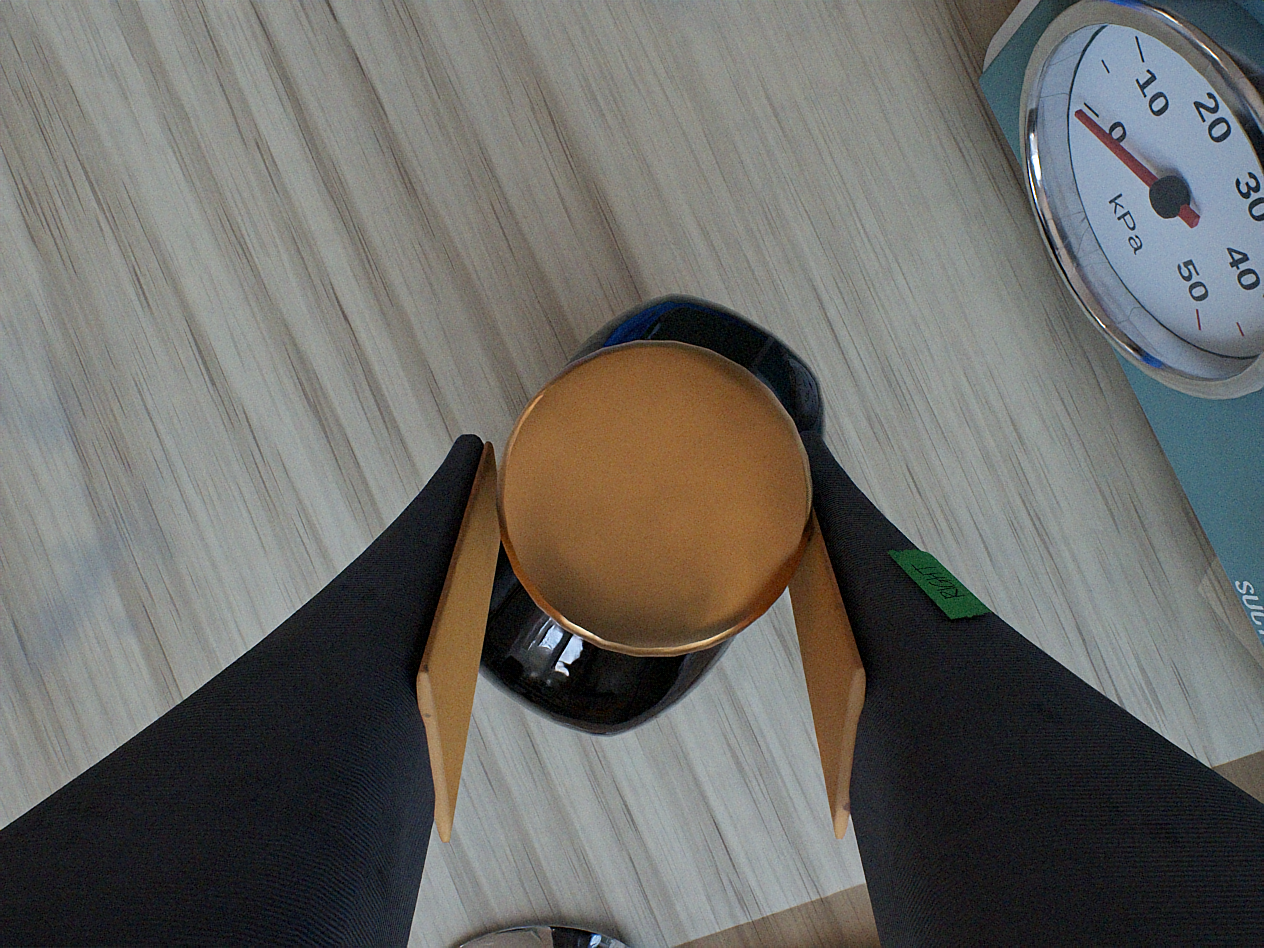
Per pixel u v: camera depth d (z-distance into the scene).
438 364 0.245
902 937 0.075
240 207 0.246
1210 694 0.245
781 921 0.239
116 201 0.246
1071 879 0.066
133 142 0.247
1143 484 0.248
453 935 0.237
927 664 0.085
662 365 0.105
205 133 0.247
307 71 0.249
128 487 0.241
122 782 0.074
